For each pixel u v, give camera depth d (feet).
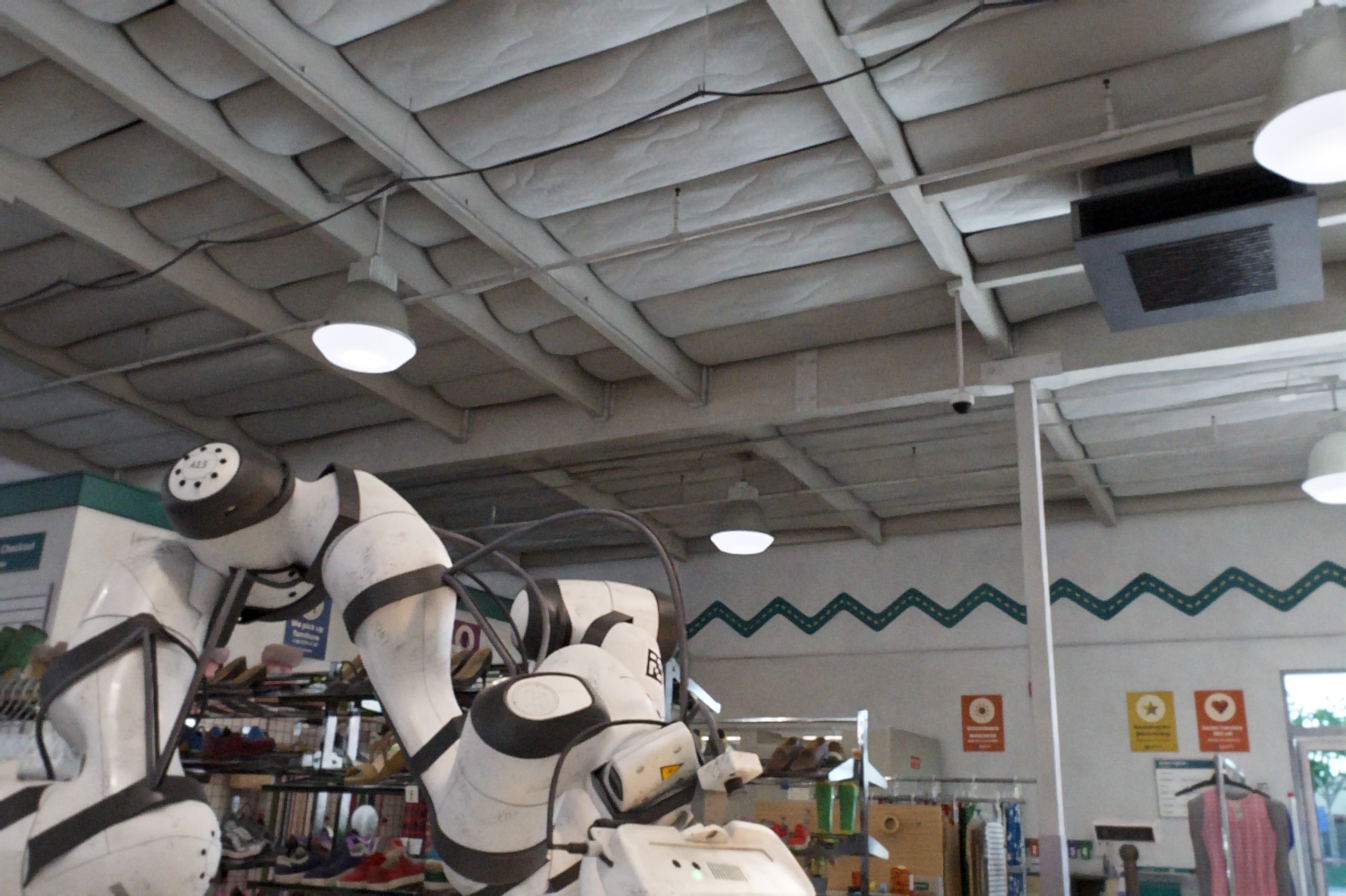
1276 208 18.603
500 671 12.359
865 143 19.620
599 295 26.495
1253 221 18.987
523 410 33.601
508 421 33.758
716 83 19.797
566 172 22.552
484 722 2.962
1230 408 30.641
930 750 37.877
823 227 23.822
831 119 20.473
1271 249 19.693
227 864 11.515
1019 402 26.480
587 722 3.030
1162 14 17.457
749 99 20.270
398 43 19.380
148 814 3.060
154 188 23.929
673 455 36.581
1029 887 34.436
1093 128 20.003
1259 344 24.267
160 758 3.066
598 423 32.125
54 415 36.952
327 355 21.561
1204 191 19.419
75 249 26.511
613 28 18.570
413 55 19.543
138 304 28.958
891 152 20.125
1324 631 34.300
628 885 2.649
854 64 18.850
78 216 24.045
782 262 25.381
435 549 3.498
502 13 18.436
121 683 3.305
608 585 4.761
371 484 3.657
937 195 21.486
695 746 3.127
